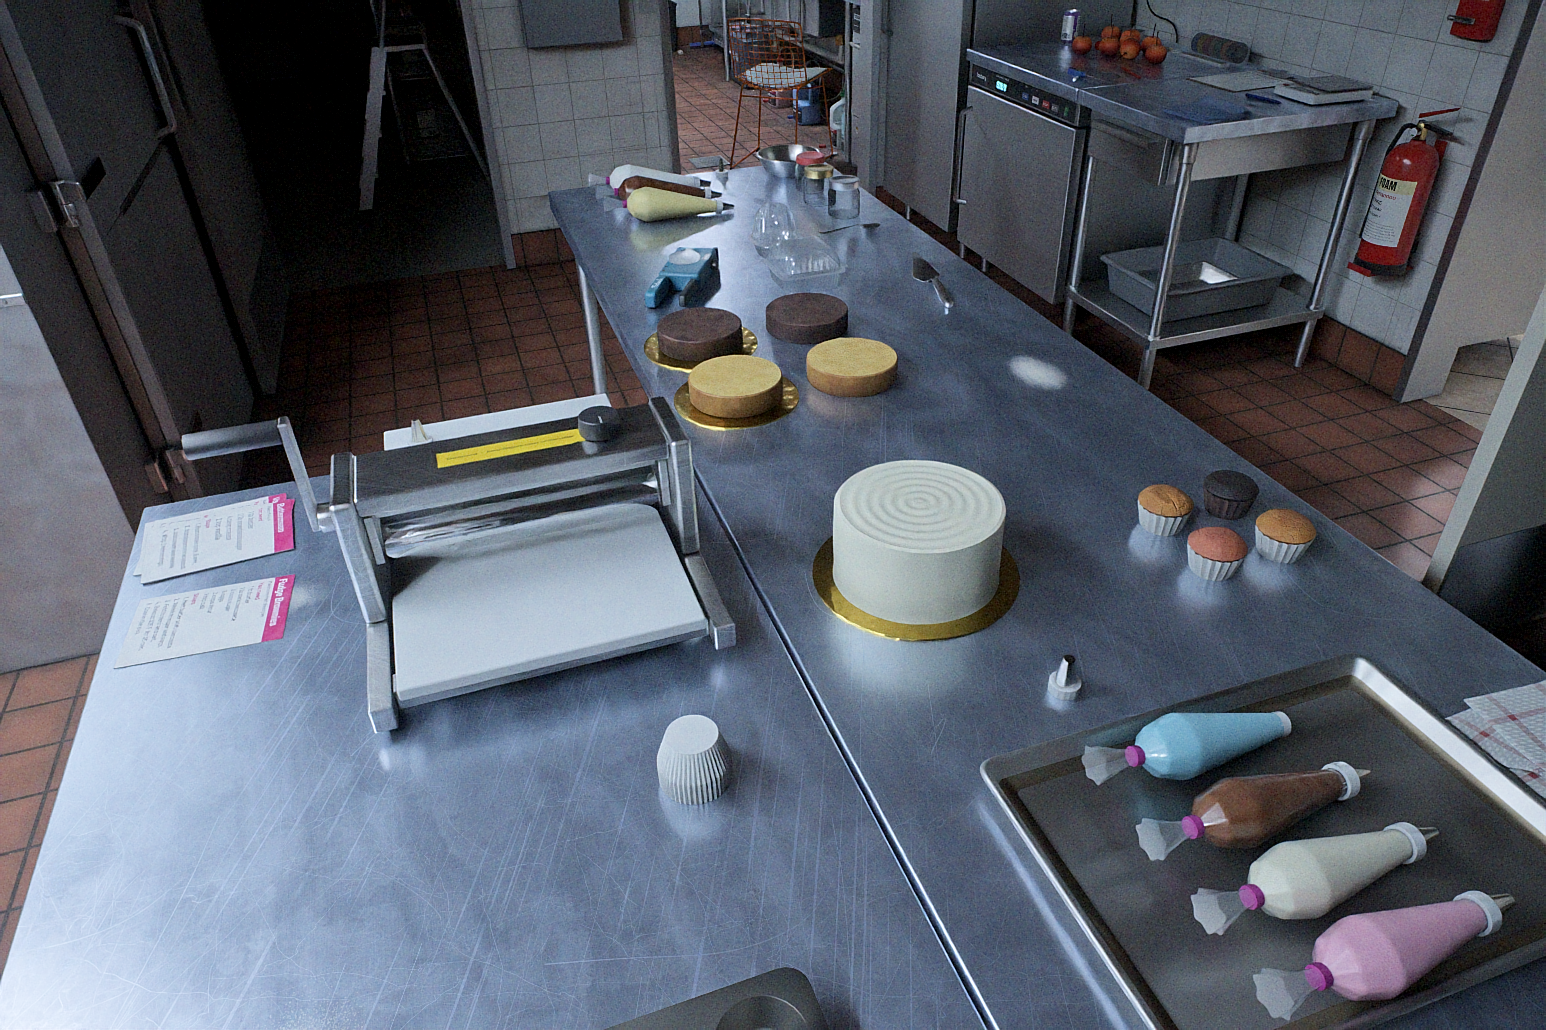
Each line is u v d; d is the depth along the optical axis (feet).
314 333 13.547
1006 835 3.076
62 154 7.383
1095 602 3.965
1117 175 11.939
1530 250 11.045
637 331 6.168
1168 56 12.489
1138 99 10.707
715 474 4.805
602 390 9.438
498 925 2.866
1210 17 12.810
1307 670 3.517
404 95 20.387
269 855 3.081
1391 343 11.273
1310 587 4.008
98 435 7.633
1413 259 10.808
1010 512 4.486
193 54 11.481
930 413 5.240
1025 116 12.335
